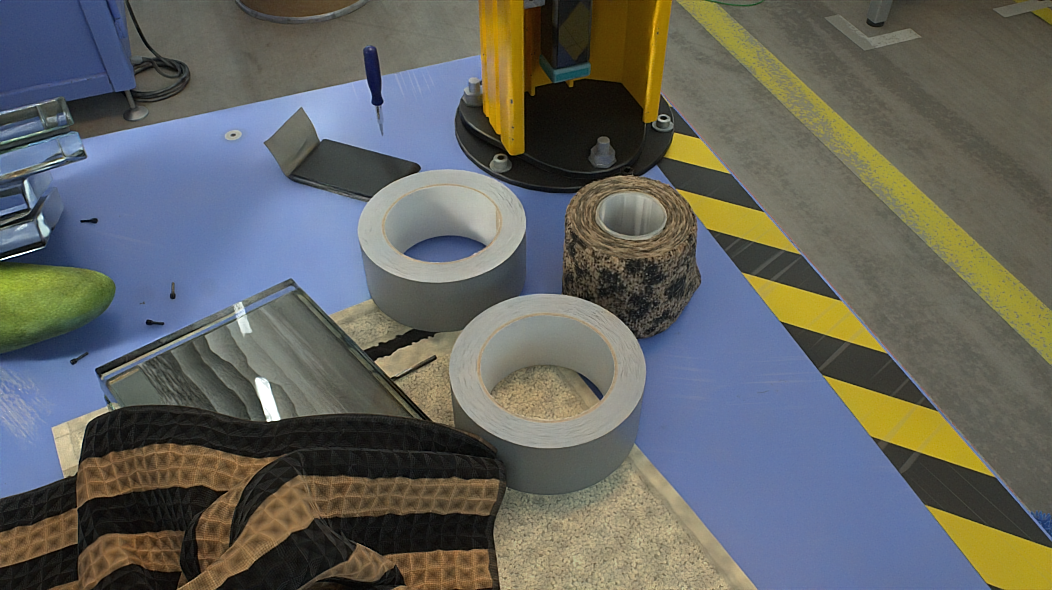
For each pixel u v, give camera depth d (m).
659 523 0.494
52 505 0.504
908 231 1.864
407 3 2.556
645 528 0.492
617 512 0.499
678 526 0.492
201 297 0.623
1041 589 0.469
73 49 2.015
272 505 0.399
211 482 0.443
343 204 0.691
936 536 0.491
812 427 0.542
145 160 0.732
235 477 0.449
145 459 0.459
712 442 0.535
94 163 0.730
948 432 0.538
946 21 2.455
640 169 0.708
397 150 0.738
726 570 0.474
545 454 0.476
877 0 2.392
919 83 2.246
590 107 0.751
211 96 2.238
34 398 0.563
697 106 2.186
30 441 0.541
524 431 0.479
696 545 0.484
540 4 0.674
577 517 0.497
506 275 0.582
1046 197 1.935
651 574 0.473
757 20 2.470
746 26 2.448
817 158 2.038
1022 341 1.652
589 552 0.482
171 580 0.459
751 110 2.172
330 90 0.801
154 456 0.456
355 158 0.718
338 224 0.675
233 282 0.633
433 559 0.469
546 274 0.636
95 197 0.700
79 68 2.050
